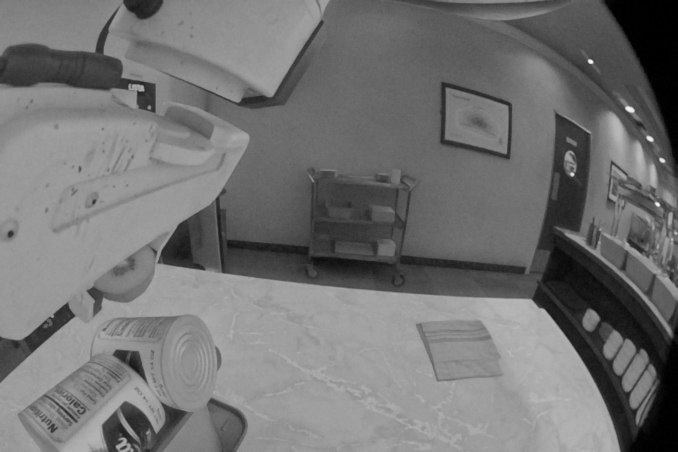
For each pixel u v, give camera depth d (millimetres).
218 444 249
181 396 162
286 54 83
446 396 322
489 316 494
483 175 1985
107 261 98
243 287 674
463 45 1520
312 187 2004
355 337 490
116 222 92
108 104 66
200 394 186
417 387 354
